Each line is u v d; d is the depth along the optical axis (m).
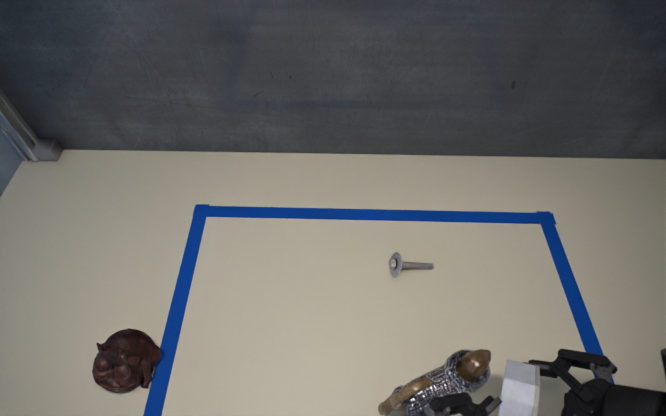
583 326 0.717
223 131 0.910
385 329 0.715
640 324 0.720
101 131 0.918
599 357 0.513
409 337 0.707
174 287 0.761
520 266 0.786
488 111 0.849
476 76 0.783
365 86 0.807
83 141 0.944
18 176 0.918
